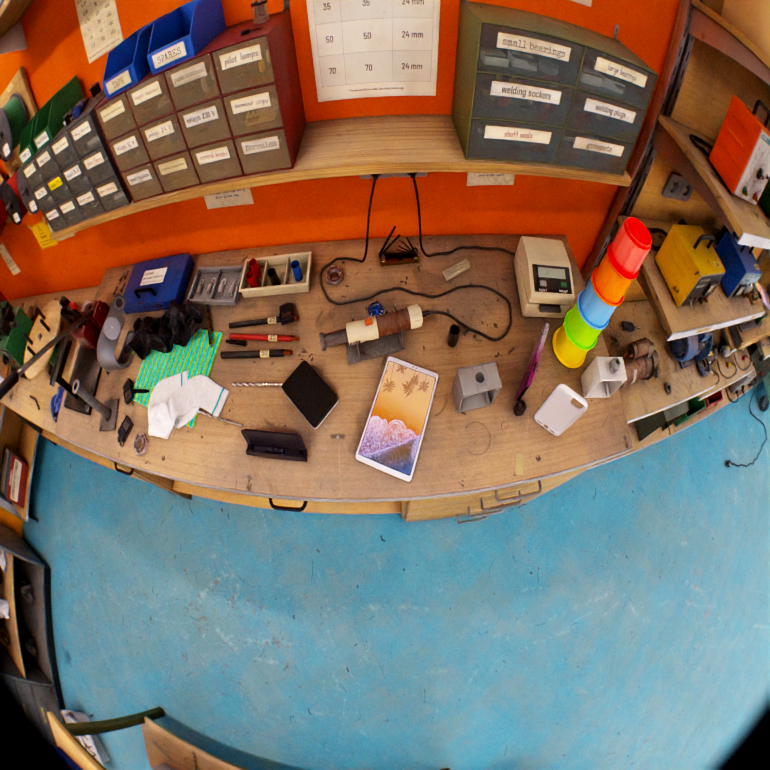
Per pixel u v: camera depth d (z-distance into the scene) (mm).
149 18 425
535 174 598
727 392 1266
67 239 787
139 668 703
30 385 698
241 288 811
